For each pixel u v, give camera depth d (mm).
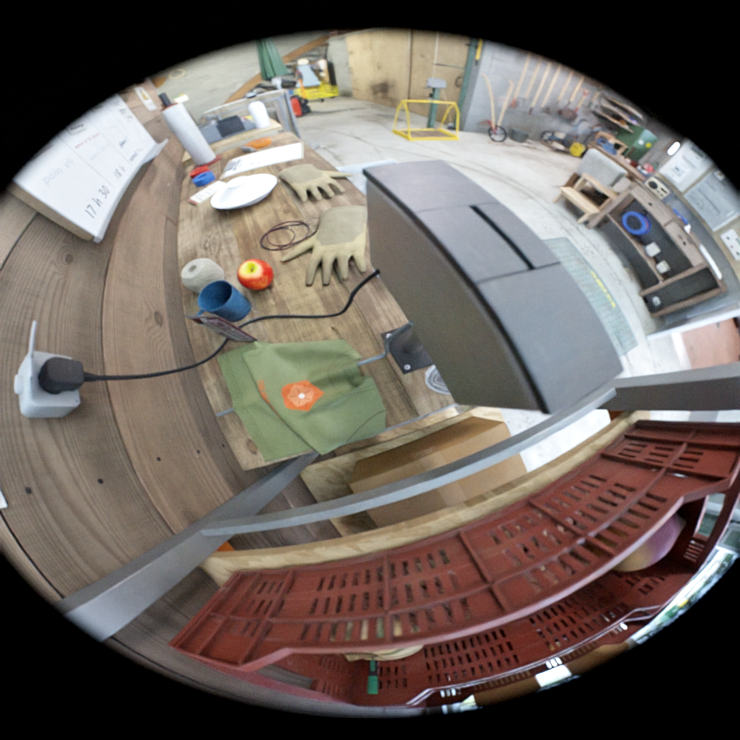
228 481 389
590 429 1235
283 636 71
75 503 103
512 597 76
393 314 479
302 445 448
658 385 155
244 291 496
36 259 97
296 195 538
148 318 366
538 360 116
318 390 456
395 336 313
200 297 410
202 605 130
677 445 110
